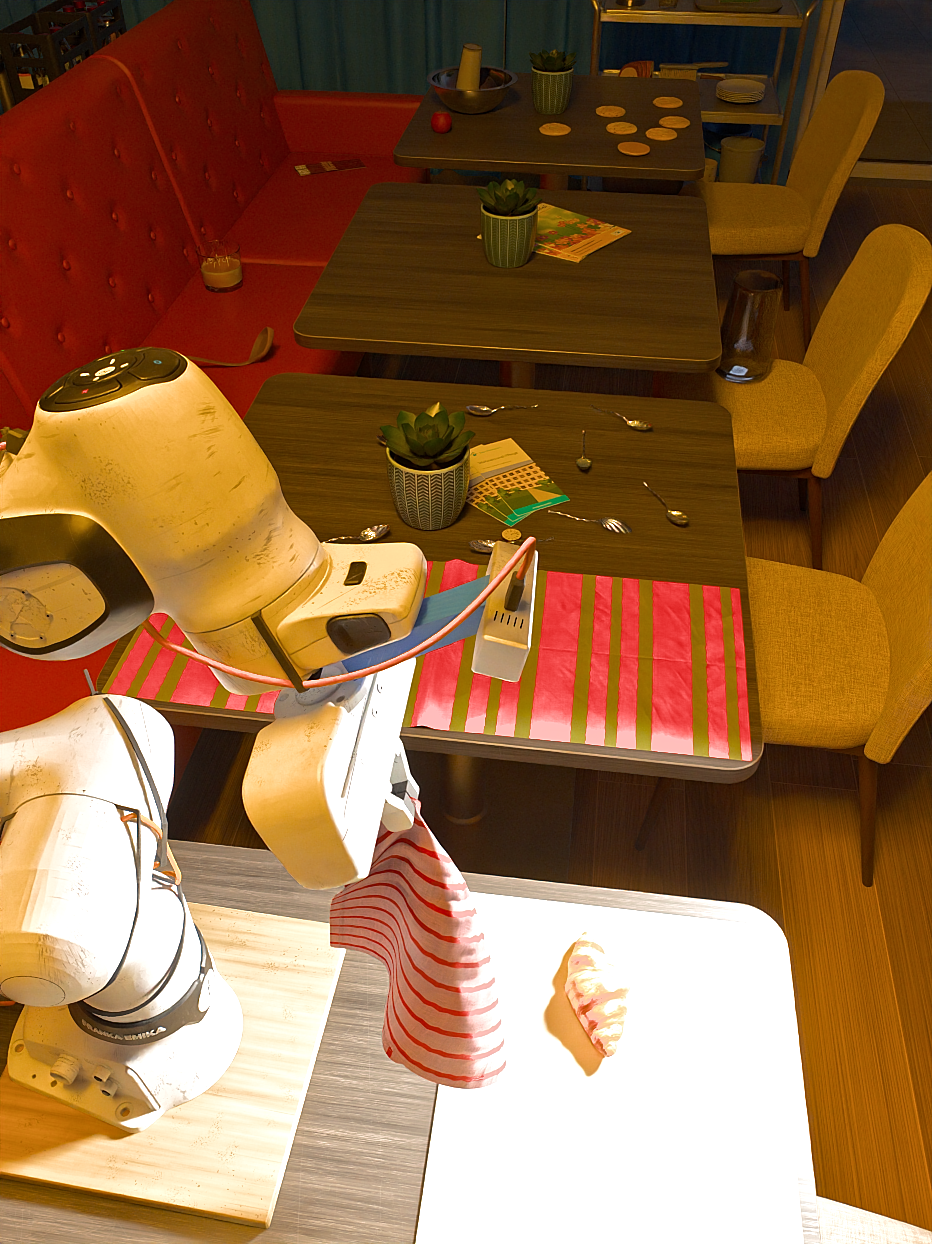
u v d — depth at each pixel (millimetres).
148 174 2858
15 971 678
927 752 2265
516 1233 893
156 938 804
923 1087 1725
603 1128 958
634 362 2068
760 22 3725
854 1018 1815
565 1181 924
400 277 2333
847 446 3171
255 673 533
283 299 2919
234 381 2577
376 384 1978
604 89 3406
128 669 1406
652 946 1095
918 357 3587
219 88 3329
